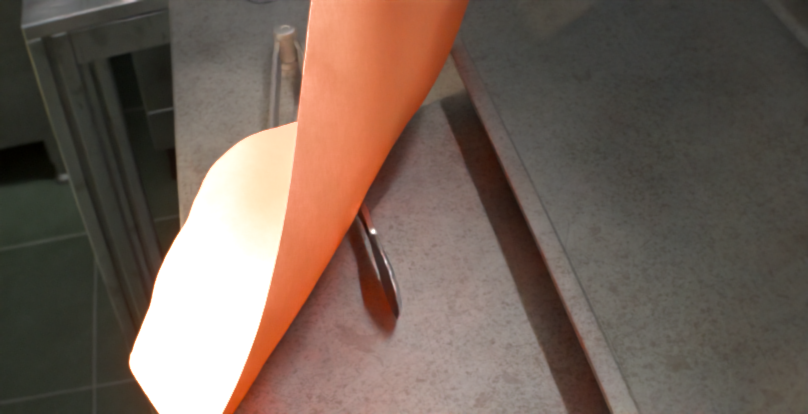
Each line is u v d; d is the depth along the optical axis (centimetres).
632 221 55.8
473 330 51.2
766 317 49.8
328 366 50.0
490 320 51.6
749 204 56.2
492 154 61.6
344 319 52.3
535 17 72.4
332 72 43.2
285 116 65.9
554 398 47.6
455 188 59.4
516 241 55.8
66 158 96.9
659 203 56.7
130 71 238.6
